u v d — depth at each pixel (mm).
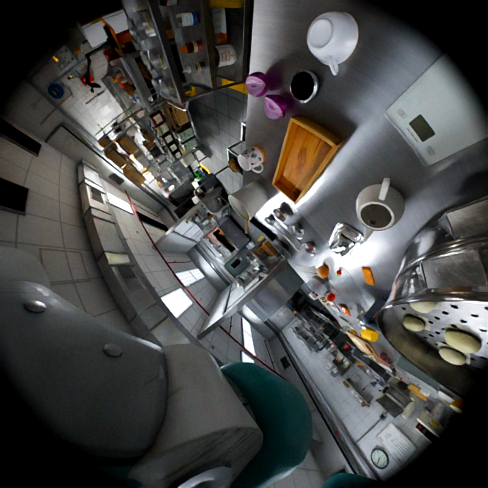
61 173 1170
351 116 152
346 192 304
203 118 1618
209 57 349
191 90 1168
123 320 1200
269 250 2864
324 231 521
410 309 161
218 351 2345
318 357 2968
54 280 619
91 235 1390
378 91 80
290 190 504
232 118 1241
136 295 1454
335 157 258
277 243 1192
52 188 919
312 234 620
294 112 240
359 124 151
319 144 259
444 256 62
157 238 4327
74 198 1386
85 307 826
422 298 83
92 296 995
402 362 334
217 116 1376
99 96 1109
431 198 107
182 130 1818
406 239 200
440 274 66
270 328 5691
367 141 163
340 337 2990
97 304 998
